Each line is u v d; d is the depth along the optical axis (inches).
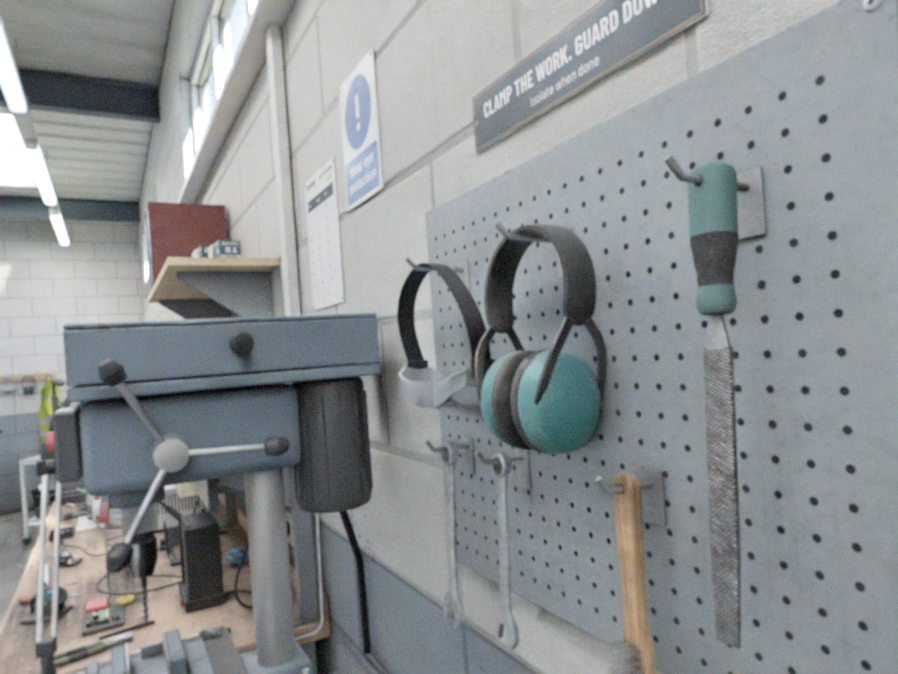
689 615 19.86
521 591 28.18
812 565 16.22
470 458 31.32
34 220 282.26
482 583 32.30
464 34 30.74
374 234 42.32
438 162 33.87
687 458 19.56
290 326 36.14
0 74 119.02
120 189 260.61
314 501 38.12
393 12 37.68
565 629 26.42
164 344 32.77
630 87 21.52
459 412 32.23
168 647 34.95
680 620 20.19
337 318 37.64
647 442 20.99
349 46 44.32
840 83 14.92
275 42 58.74
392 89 38.40
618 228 21.58
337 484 38.13
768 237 16.75
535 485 26.76
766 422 17.12
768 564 17.32
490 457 29.83
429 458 37.08
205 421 34.34
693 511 19.46
